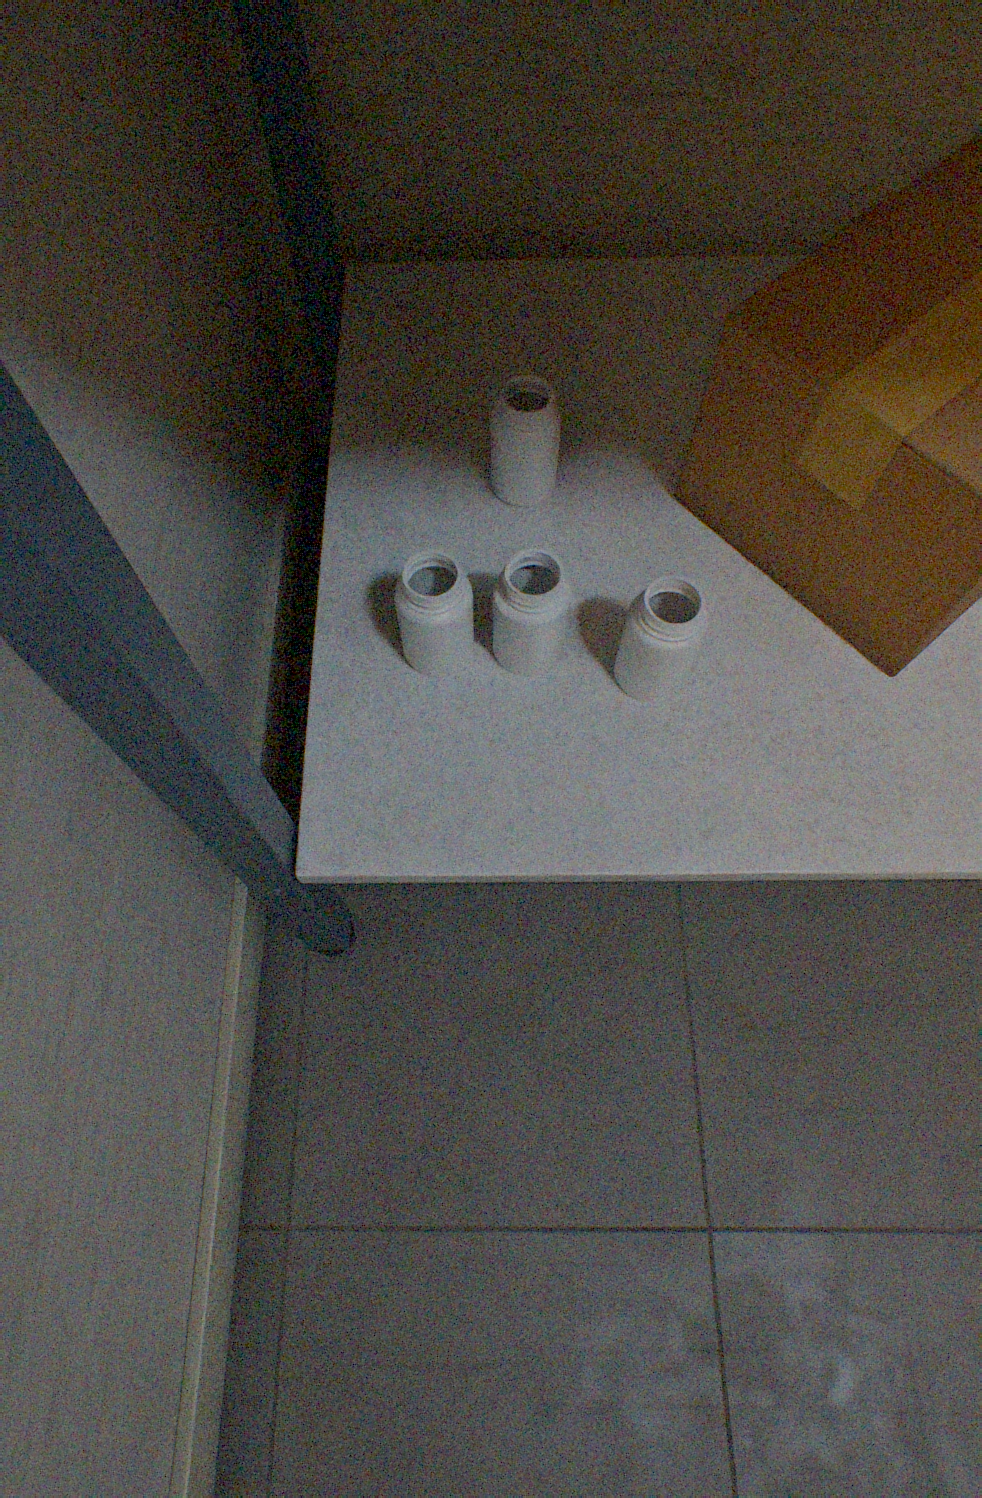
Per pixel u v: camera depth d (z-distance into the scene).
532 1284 0.663
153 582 0.549
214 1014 0.665
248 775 0.437
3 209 0.378
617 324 0.705
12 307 0.385
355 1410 0.634
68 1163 0.431
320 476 0.972
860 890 0.776
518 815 0.542
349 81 0.652
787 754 0.554
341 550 0.623
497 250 0.778
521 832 0.538
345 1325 0.655
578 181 0.721
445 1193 0.689
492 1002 0.745
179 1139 0.586
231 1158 0.664
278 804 0.501
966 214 0.514
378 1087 0.721
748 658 0.582
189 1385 0.584
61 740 0.428
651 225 0.756
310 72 0.647
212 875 0.664
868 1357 0.640
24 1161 0.390
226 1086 0.658
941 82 0.654
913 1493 0.610
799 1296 0.656
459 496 0.640
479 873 0.529
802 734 0.559
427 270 0.735
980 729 0.558
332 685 0.581
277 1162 0.700
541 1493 0.613
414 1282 0.665
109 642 0.277
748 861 0.528
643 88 0.656
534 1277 0.665
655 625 0.500
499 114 0.673
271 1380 0.643
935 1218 0.674
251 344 0.784
